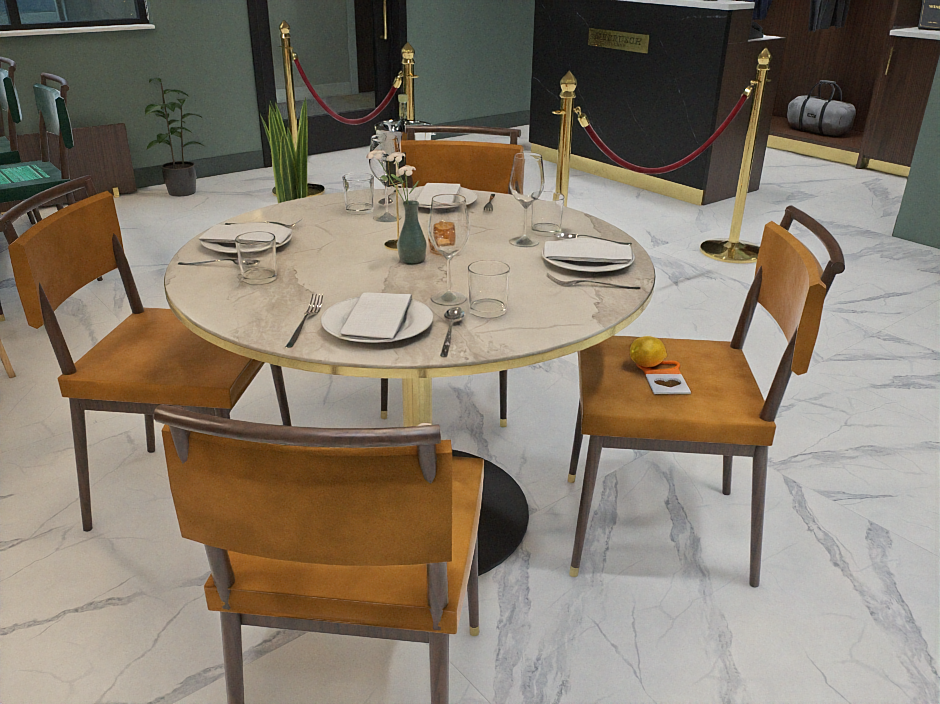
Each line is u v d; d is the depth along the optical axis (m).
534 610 1.915
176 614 1.889
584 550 2.104
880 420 2.691
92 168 4.668
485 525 2.157
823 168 5.621
